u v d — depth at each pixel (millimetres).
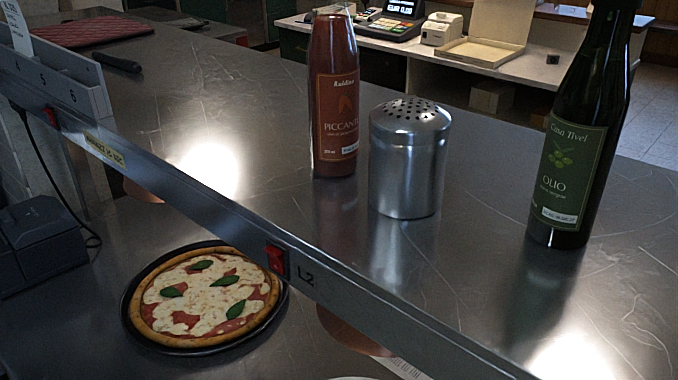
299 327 1048
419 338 372
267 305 1075
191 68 828
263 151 572
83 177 1329
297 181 514
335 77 458
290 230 442
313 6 4301
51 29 1017
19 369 965
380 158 434
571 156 371
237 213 488
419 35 2917
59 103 712
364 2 3292
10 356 992
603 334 338
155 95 725
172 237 1318
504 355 324
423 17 2926
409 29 2803
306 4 4347
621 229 438
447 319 351
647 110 4277
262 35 5724
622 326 344
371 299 394
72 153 1286
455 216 458
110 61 835
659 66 5262
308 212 466
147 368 964
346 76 461
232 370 958
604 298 367
